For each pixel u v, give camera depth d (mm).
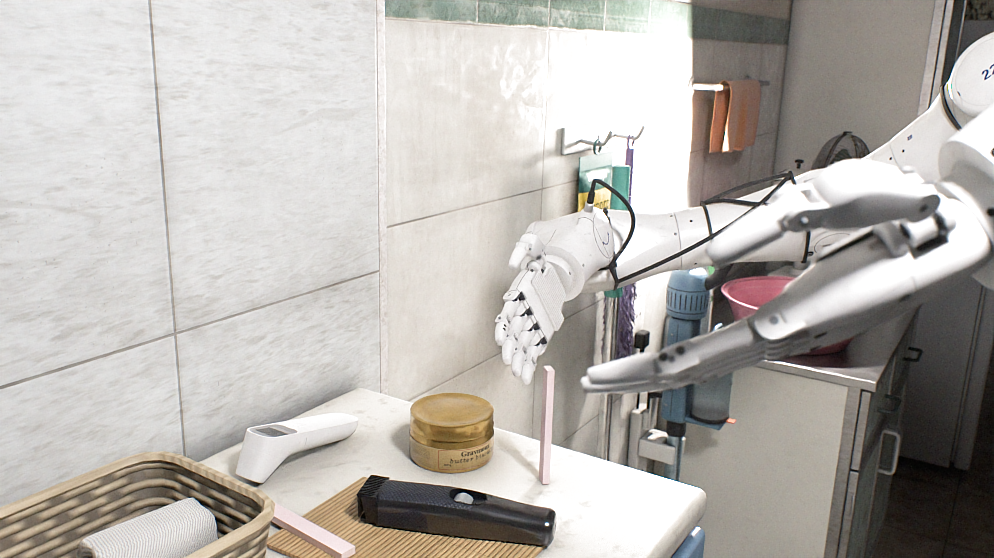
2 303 664
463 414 839
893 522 2791
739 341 358
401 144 1061
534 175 1358
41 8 652
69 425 729
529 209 1362
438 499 710
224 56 803
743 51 2167
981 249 348
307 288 949
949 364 3022
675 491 802
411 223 1105
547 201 1409
